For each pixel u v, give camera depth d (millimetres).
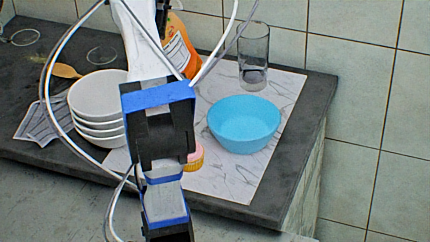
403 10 1422
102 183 1389
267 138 1355
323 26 1518
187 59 1377
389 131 1638
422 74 1504
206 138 1438
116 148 1424
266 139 1356
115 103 1426
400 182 1729
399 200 1769
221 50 1665
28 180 1418
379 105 1600
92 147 1430
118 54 1676
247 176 1352
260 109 1446
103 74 1428
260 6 1544
